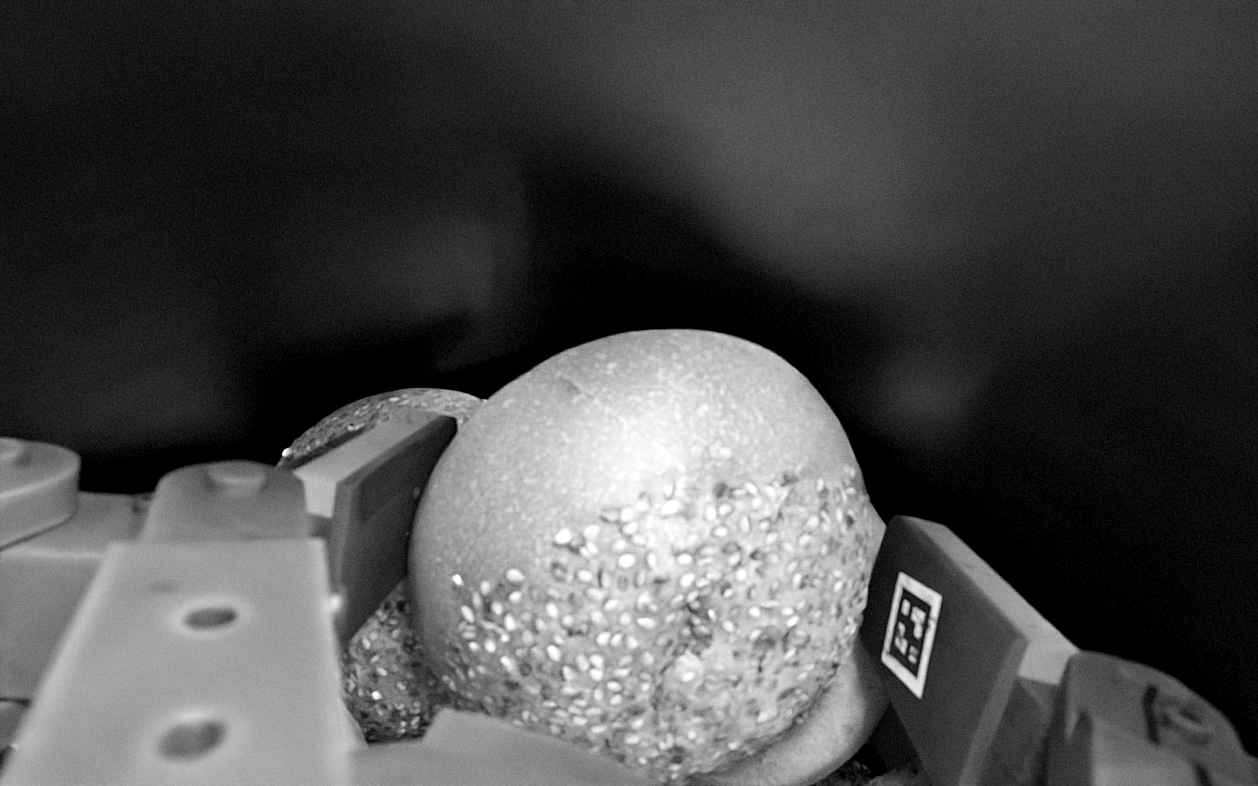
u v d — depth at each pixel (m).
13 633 0.055
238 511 0.057
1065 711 0.054
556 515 0.077
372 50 0.061
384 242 0.096
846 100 0.058
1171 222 0.055
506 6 0.056
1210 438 0.074
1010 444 0.101
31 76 0.061
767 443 0.083
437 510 0.084
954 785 0.071
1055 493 0.103
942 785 0.074
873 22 0.050
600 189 0.080
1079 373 0.078
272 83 0.065
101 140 0.070
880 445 0.130
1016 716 0.066
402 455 0.082
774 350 0.114
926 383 0.100
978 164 0.059
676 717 0.085
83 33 0.058
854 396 0.117
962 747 0.071
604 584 0.076
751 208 0.077
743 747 0.094
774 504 0.081
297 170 0.079
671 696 0.083
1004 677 0.068
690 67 0.059
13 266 0.084
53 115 0.065
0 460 0.055
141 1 0.056
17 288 0.087
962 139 0.057
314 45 0.061
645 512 0.077
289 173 0.079
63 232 0.081
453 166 0.079
